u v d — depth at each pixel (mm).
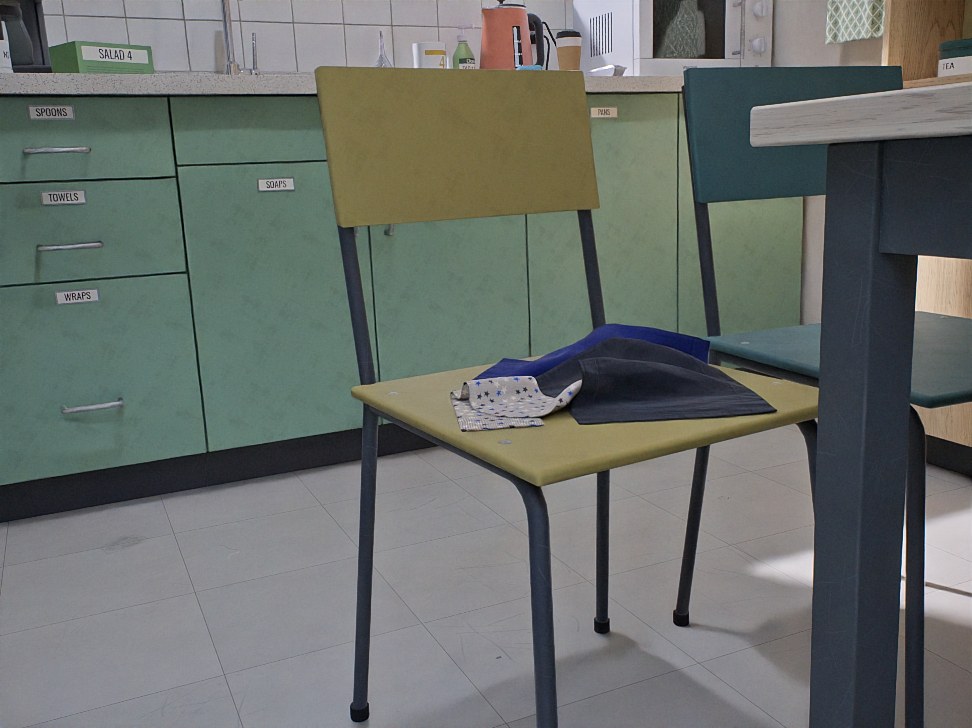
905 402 723
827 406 740
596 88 2308
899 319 705
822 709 791
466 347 2313
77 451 1971
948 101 564
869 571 739
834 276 716
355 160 1085
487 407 953
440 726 1202
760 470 2121
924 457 987
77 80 1826
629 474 2129
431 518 1913
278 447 2226
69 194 1879
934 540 1709
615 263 2455
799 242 2707
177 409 2043
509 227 2306
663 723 1190
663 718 1200
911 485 992
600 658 1349
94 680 1353
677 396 967
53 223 1878
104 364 1964
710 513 1878
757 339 1270
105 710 1275
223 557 1764
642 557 1683
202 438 2076
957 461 2052
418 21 2738
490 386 976
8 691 1336
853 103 629
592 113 2347
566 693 1264
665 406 937
